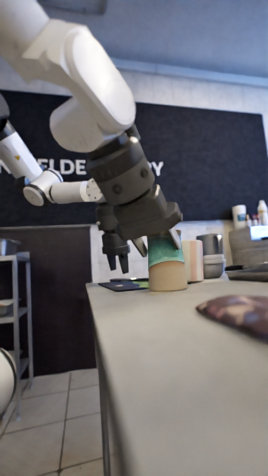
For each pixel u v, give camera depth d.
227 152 2.283
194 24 1.916
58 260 1.817
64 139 0.334
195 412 0.080
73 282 1.823
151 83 2.212
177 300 0.320
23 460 0.963
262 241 1.784
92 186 0.659
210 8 1.808
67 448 1.005
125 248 0.682
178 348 0.141
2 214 1.755
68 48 0.230
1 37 0.225
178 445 0.066
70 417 1.210
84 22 1.835
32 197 0.770
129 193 0.338
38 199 0.766
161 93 2.223
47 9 1.731
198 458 0.062
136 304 0.313
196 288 0.439
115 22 1.852
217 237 0.868
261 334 0.138
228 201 2.216
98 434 1.073
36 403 1.364
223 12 1.845
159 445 0.067
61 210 1.857
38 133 1.890
